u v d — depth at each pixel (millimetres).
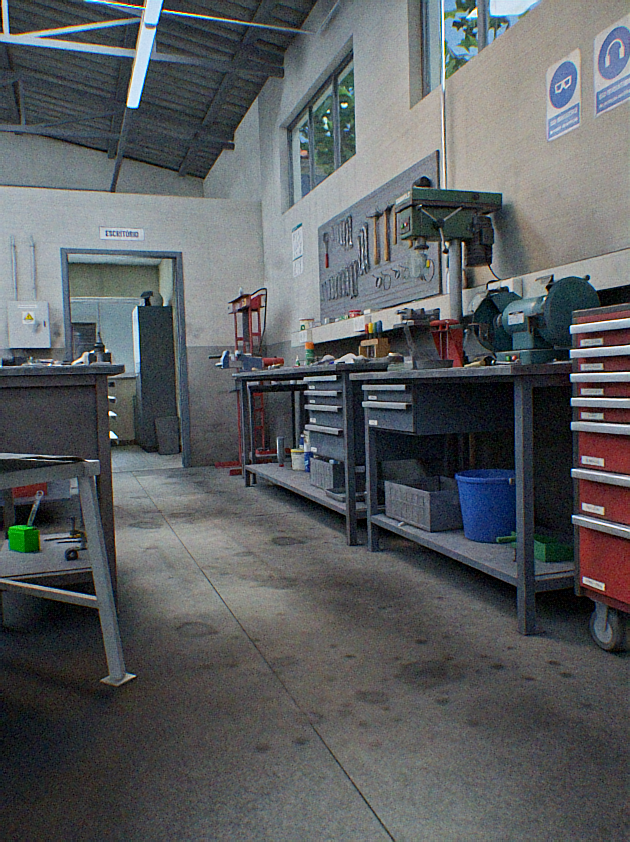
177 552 3438
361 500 3719
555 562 2397
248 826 1296
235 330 6829
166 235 6787
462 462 3479
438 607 2496
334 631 2289
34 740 1638
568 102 2756
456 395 2924
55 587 2895
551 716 1677
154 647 2197
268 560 3229
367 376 3128
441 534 2877
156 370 8623
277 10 5651
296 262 6101
